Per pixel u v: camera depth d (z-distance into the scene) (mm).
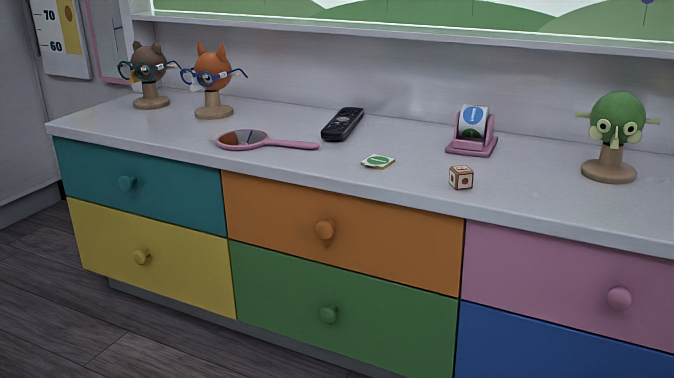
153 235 1477
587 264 978
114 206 1507
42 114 2152
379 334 1251
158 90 1745
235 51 1606
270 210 1262
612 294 941
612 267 960
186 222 1401
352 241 1190
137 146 1363
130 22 1636
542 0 1200
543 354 1082
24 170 2128
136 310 1655
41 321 1619
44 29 1978
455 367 1190
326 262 1244
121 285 1730
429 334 1188
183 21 1548
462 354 1169
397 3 1344
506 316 1089
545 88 1264
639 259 934
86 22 1902
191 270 1460
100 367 1447
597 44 1119
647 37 1137
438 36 1248
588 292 996
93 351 1501
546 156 1209
